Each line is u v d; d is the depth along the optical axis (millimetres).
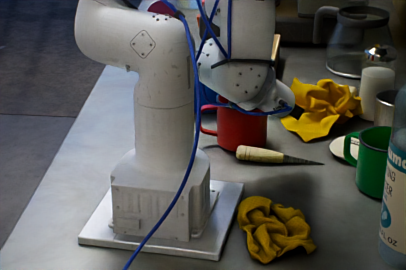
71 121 3519
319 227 1126
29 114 3583
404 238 1010
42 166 3145
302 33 1772
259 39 1105
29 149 3276
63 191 1214
